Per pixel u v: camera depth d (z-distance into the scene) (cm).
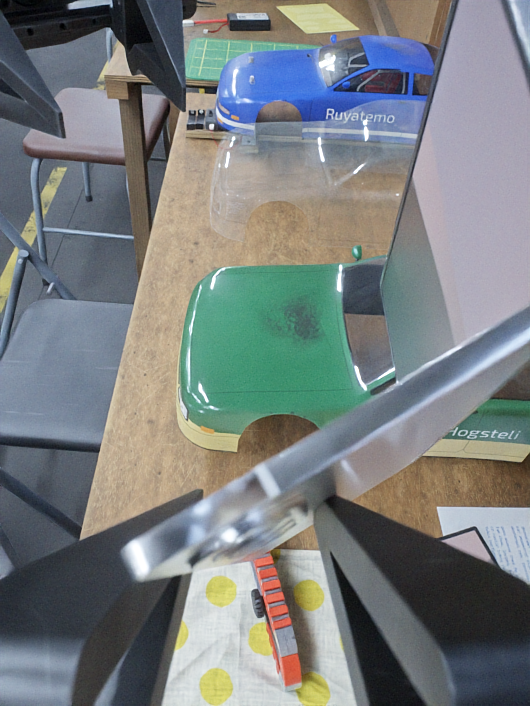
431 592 8.0
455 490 56.2
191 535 7.0
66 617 7.3
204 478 55.7
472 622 7.1
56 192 219.7
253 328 53.6
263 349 51.9
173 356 65.9
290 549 51.4
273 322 54.0
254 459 57.4
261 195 88.8
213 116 98.7
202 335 53.5
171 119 206.0
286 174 93.3
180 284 74.1
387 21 137.1
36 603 7.6
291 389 49.1
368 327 51.3
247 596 48.2
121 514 52.7
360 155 98.7
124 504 53.4
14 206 212.3
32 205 213.3
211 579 49.0
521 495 56.2
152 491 54.4
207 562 8.3
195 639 45.7
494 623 7.0
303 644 46.0
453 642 6.7
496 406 48.2
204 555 7.8
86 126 163.7
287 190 90.1
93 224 207.4
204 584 48.7
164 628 10.9
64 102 173.1
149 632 10.9
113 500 53.6
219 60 122.1
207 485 55.2
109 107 172.2
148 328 68.6
